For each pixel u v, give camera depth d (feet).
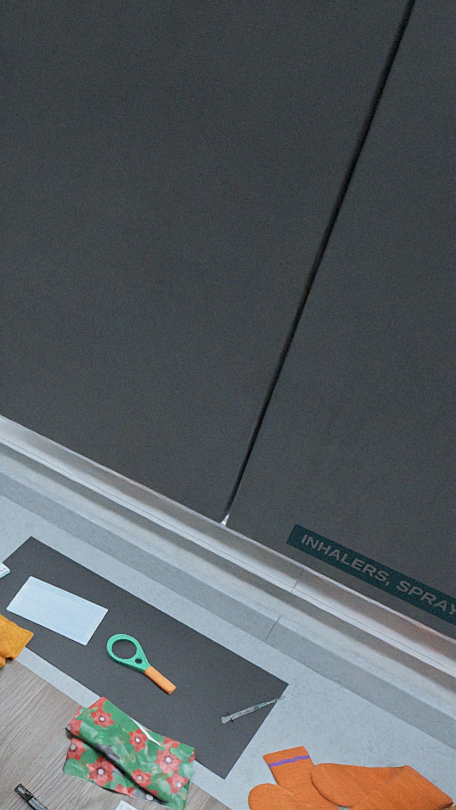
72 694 3.631
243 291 1.485
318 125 1.190
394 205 1.193
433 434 1.415
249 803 3.207
